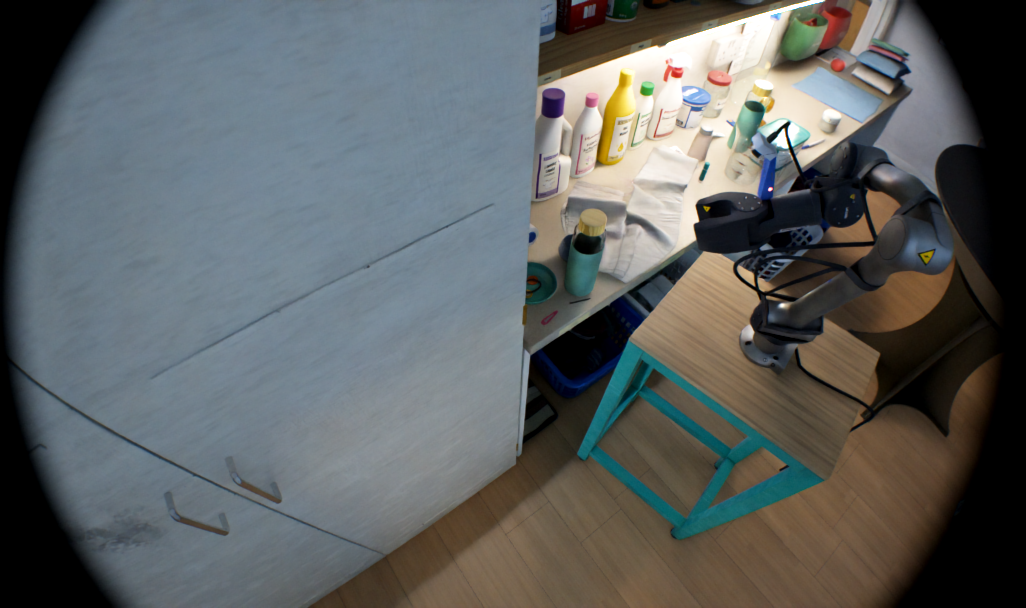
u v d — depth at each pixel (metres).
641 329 0.935
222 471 0.564
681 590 1.367
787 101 1.526
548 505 1.543
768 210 0.730
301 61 0.298
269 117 0.311
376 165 0.398
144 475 0.473
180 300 0.363
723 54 1.361
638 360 0.959
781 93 1.560
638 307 1.721
